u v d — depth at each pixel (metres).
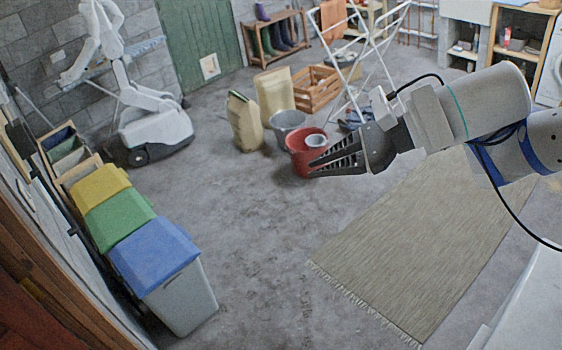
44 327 0.866
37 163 1.854
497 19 3.026
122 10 3.103
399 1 4.007
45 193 1.413
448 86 0.504
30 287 0.859
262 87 2.924
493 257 1.784
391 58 4.039
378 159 0.535
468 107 0.474
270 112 3.064
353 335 1.622
